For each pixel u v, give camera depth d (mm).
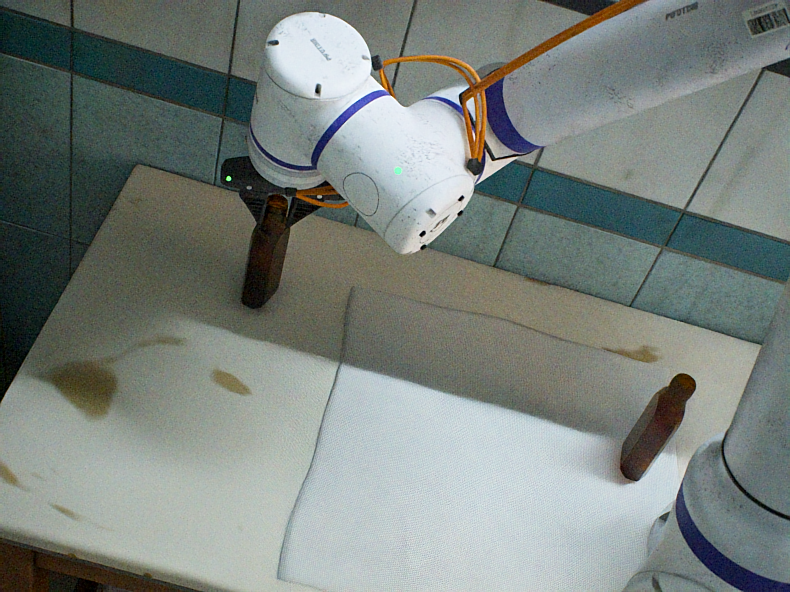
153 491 1124
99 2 1300
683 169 1335
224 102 1377
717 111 1271
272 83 972
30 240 1610
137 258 1340
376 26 1263
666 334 1479
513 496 1229
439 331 1378
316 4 1255
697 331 1498
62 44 1352
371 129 965
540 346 1403
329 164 983
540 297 1469
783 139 1283
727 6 819
